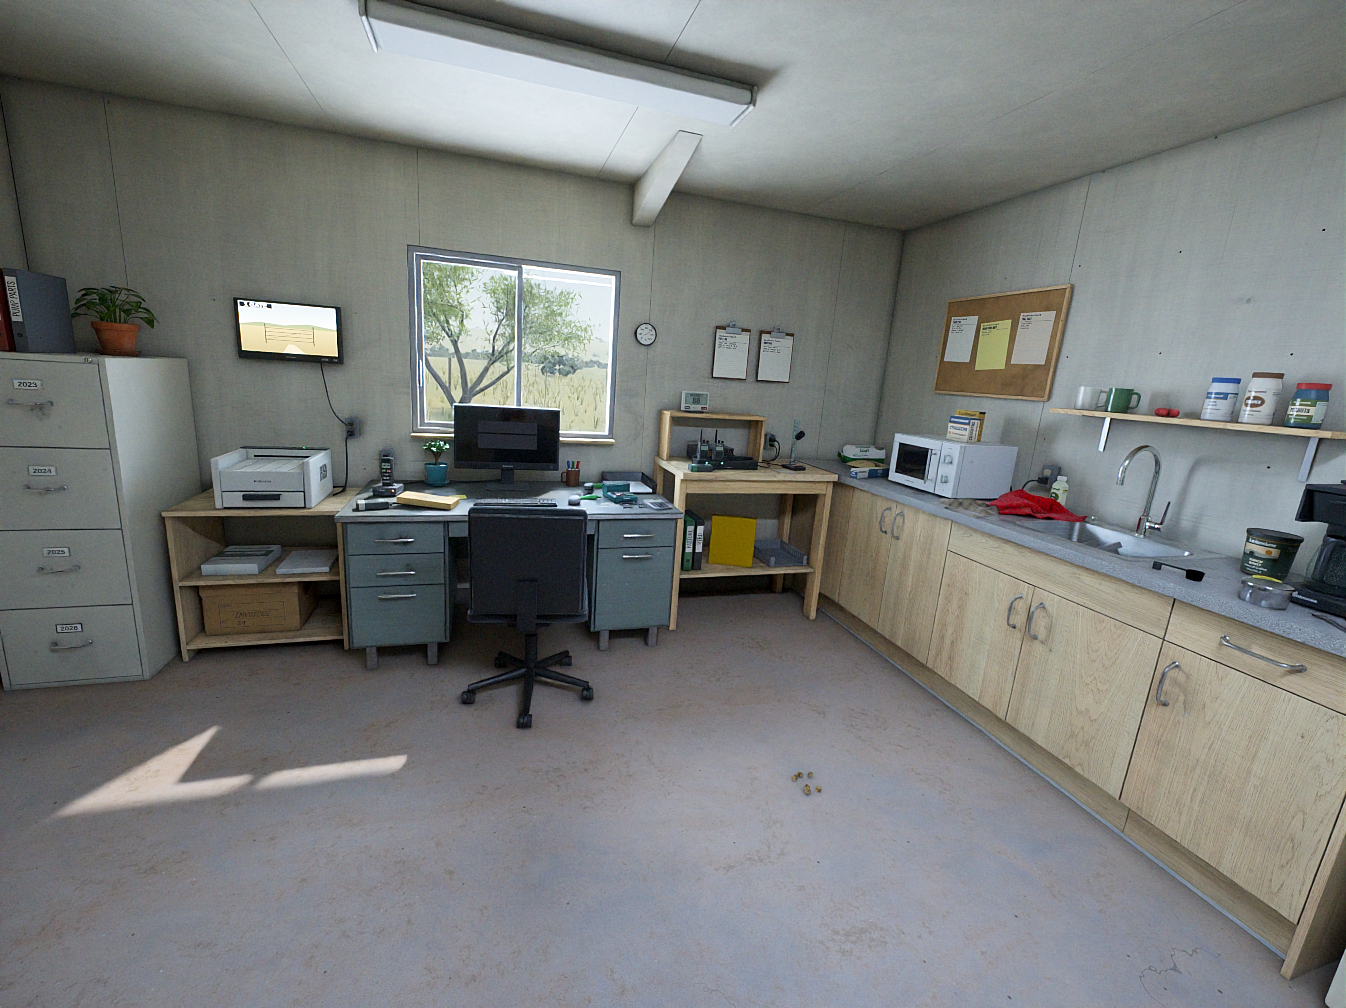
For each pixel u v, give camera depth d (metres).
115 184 2.473
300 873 1.561
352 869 1.584
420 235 2.856
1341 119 1.778
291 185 2.657
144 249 2.551
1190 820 1.664
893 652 2.985
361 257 2.803
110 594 2.281
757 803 1.938
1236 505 2.027
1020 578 2.198
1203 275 2.121
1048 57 1.678
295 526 2.985
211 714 2.197
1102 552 1.954
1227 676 1.581
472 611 2.154
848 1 1.495
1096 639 1.922
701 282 3.332
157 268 2.580
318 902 1.483
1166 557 1.951
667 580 2.882
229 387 2.762
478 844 1.695
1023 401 2.837
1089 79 1.777
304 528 3.000
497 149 2.723
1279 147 1.917
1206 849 1.627
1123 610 1.840
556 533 2.078
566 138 2.532
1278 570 1.769
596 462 3.388
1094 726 1.928
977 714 2.470
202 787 1.836
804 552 3.707
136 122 2.448
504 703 2.401
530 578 2.117
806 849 1.761
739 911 1.541
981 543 2.372
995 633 2.306
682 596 3.688
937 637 2.605
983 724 2.440
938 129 2.189
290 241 2.704
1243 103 1.852
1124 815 1.898
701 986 1.345
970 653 2.426
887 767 2.169
